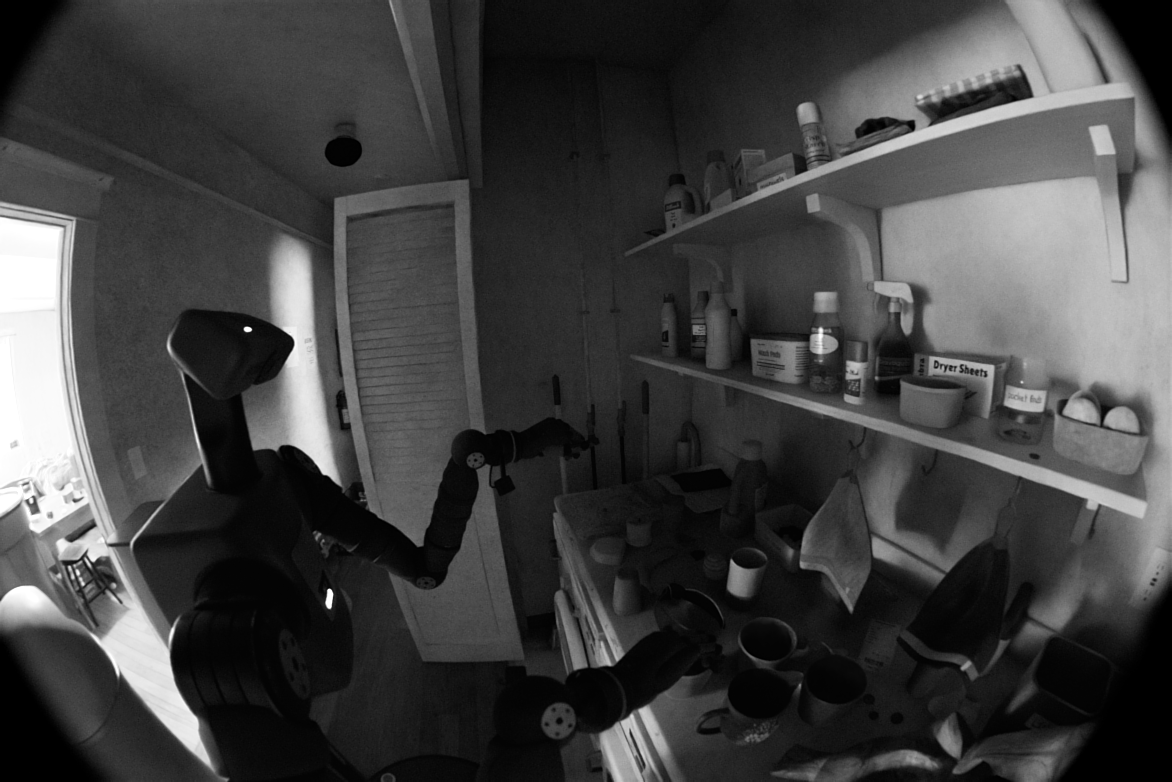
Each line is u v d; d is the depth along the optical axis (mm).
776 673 375
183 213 977
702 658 344
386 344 1137
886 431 432
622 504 1170
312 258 2438
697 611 670
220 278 1325
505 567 1289
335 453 2662
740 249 1170
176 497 244
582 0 917
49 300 1470
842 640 483
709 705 430
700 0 878
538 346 1431
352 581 1845
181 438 992
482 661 1356
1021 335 337
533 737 183
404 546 625
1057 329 259
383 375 1144
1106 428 113
